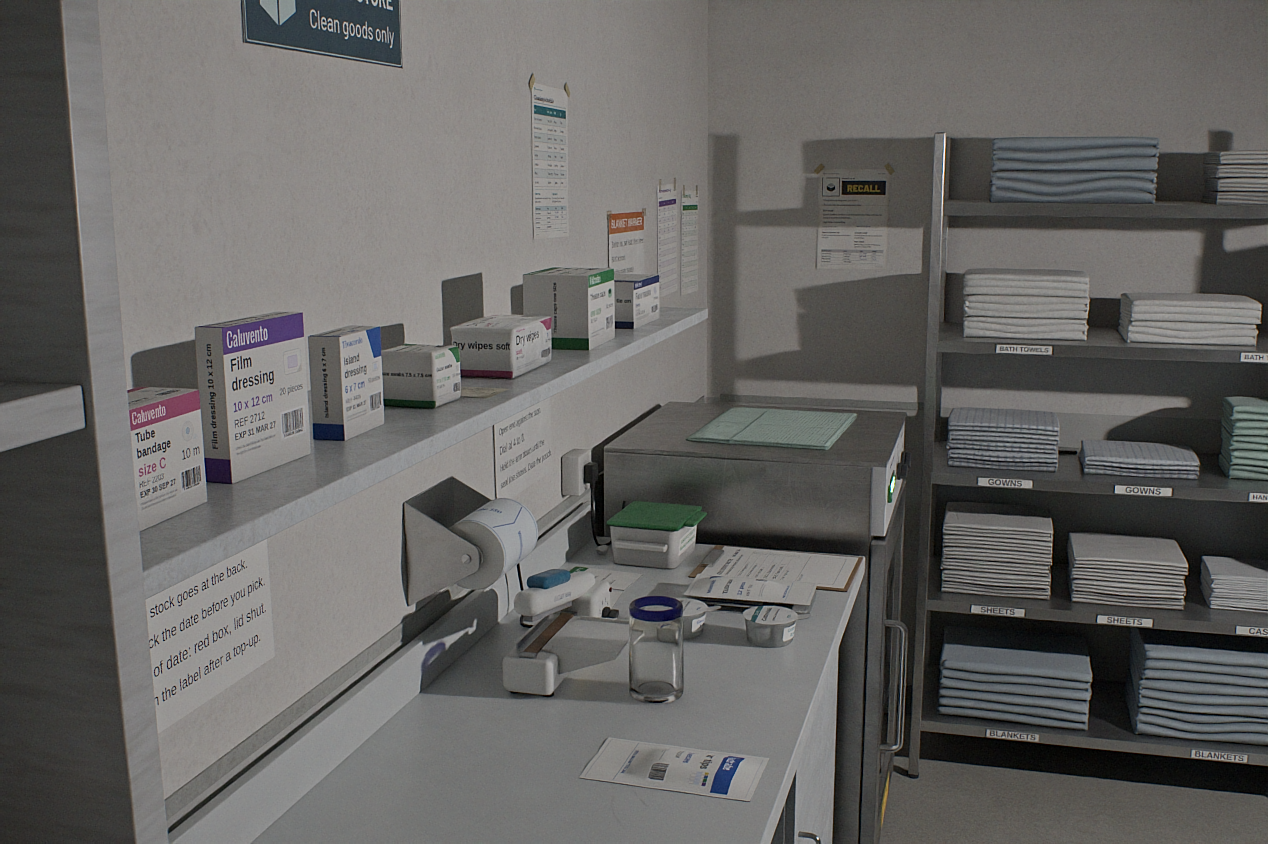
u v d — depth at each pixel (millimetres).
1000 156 3254
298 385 1255
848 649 2790
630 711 1910
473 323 1768
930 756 3731
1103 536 3605
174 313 1387
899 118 3691
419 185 1961
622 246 3025
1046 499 3783
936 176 3264
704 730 1843
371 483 1237
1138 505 3712
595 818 1591
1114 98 3519
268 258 1563
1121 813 3378
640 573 2571
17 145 593
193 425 1070
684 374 3717
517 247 2376
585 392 2818
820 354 3889
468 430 1462
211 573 1471
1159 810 3389
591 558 2674
